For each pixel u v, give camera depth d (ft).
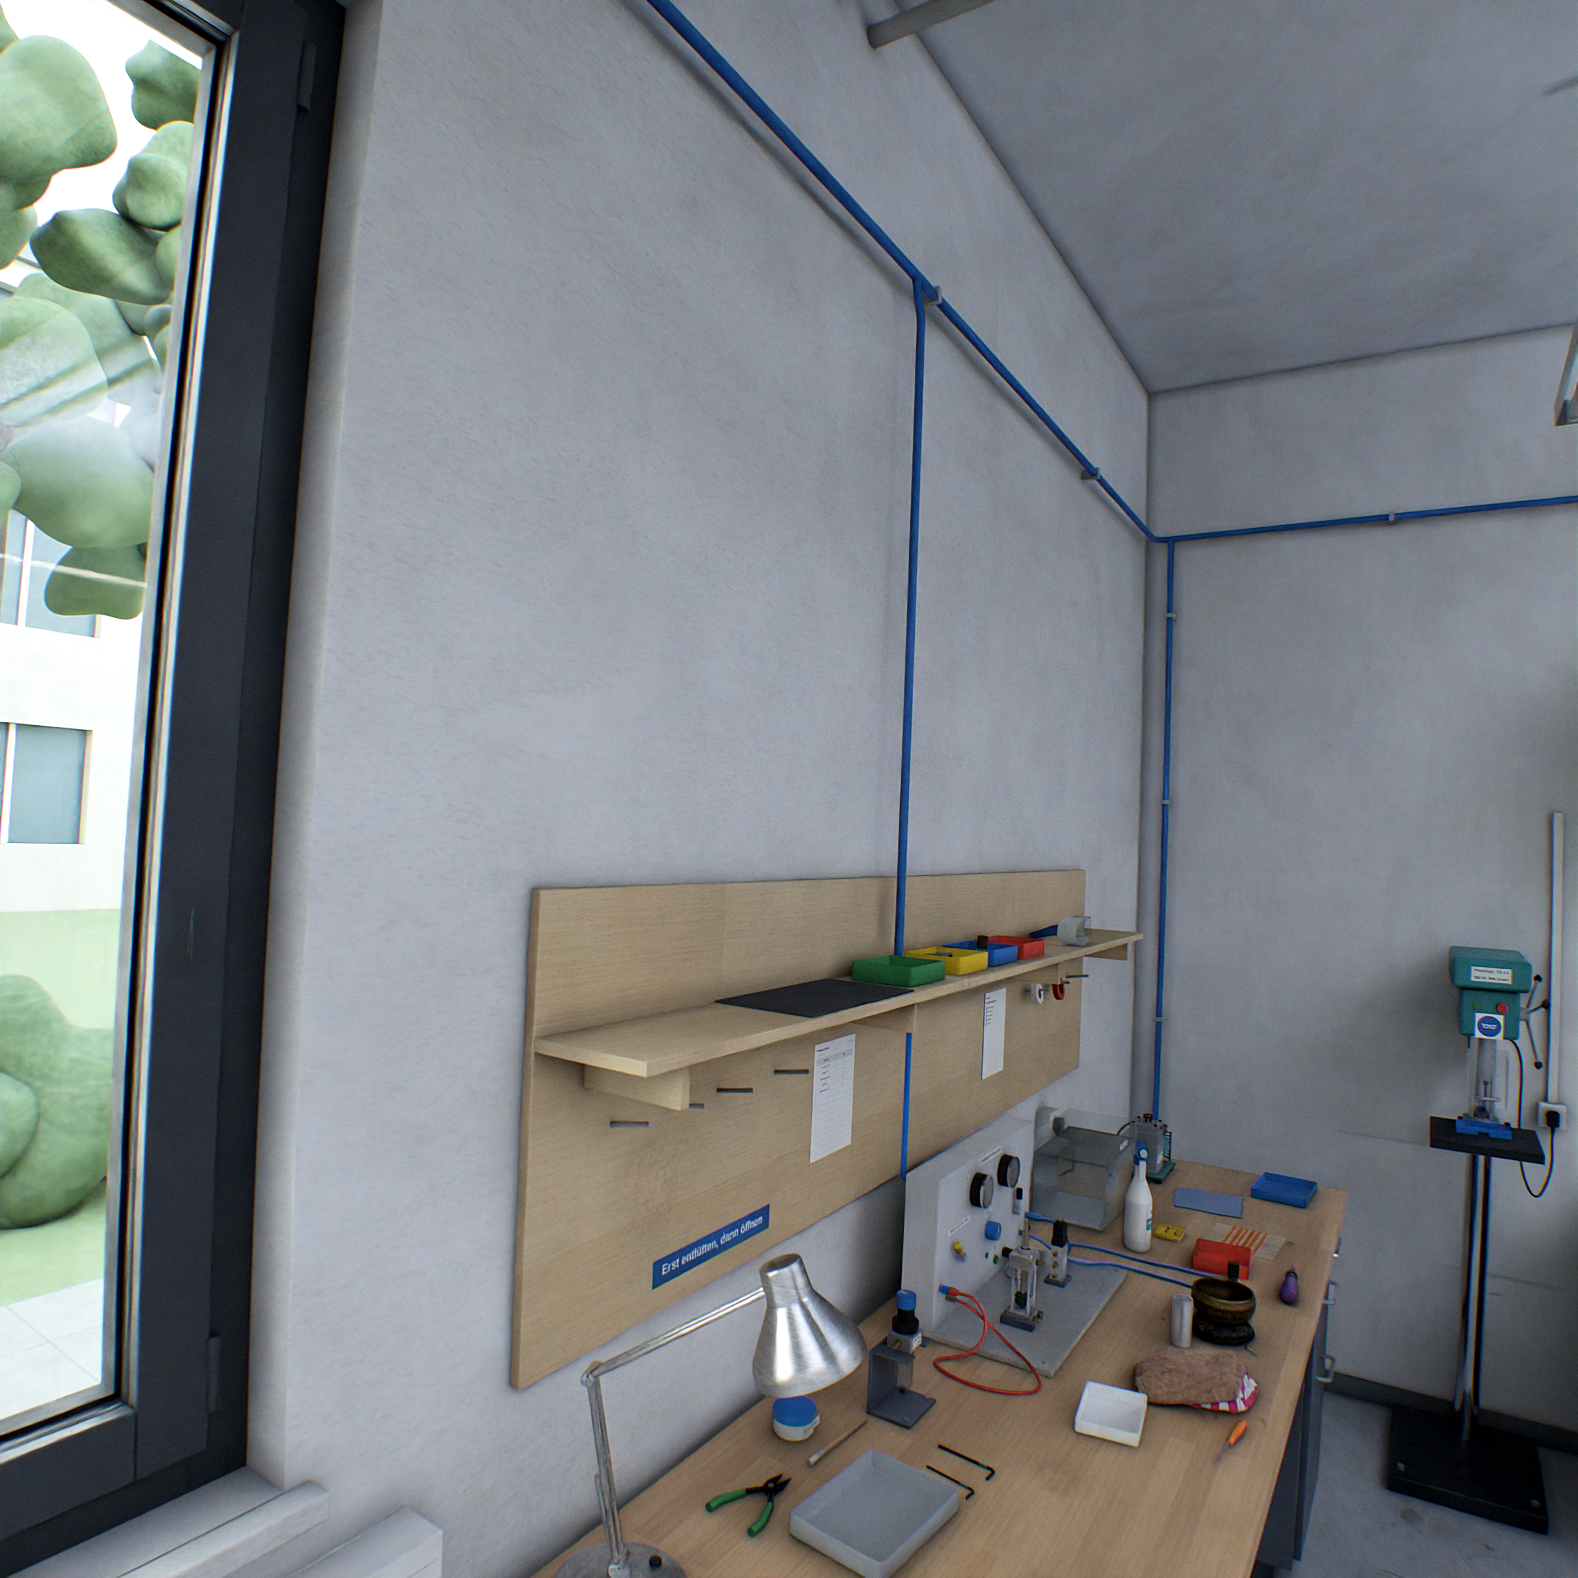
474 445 3.854
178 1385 3.083
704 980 5.016
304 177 3.471
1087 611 10.580
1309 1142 11.277
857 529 6.396
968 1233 6.584
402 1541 3.415
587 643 4.388
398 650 3.585
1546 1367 9.899
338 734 3.390
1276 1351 6.078
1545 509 10.420
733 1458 4.859
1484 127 7.568
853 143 6.315
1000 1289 6.787
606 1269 4.432
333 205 3.518
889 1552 4.217
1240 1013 11.773
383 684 3.535
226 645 3.223
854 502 6.361
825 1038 6.012
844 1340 3.676
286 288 3.431
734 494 5.284
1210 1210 8.489
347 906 3.424
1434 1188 10.579
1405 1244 10.685
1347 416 11.531
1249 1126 11.632
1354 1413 10.491
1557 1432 9.766
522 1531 4.085
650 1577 3.930
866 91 6.455
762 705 5.523
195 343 3.169
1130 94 7.543
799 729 5.843
